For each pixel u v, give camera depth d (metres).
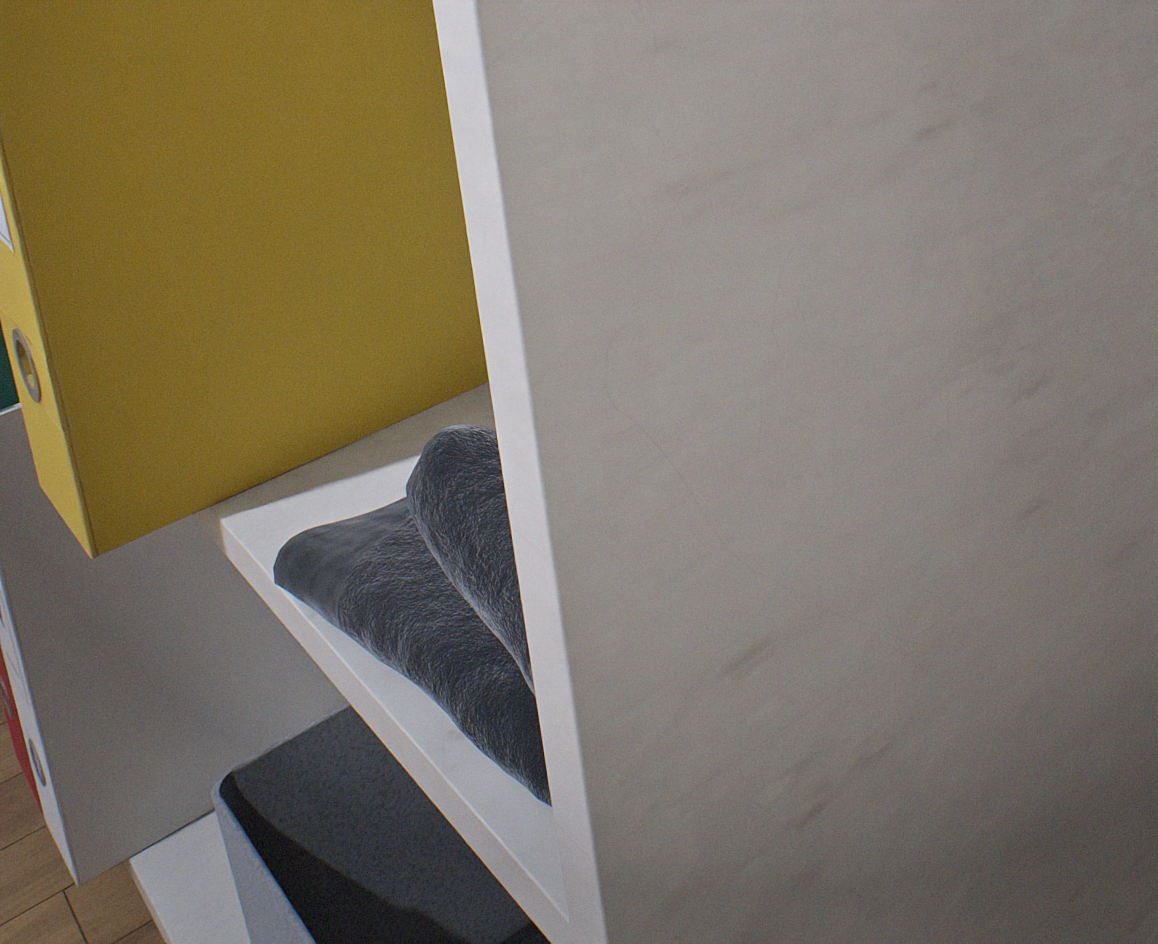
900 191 0.354
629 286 0.304
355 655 0.482
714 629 0.334
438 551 0.463
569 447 0.300
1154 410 0.442
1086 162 0.402
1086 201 0.404
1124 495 0.437
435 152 0.622
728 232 0.320
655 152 0.304
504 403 0.302
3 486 0.825
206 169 0.557
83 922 0.954
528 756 0.412
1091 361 0.417
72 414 0.537
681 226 0.311
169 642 0.902
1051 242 0.397
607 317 0.302
